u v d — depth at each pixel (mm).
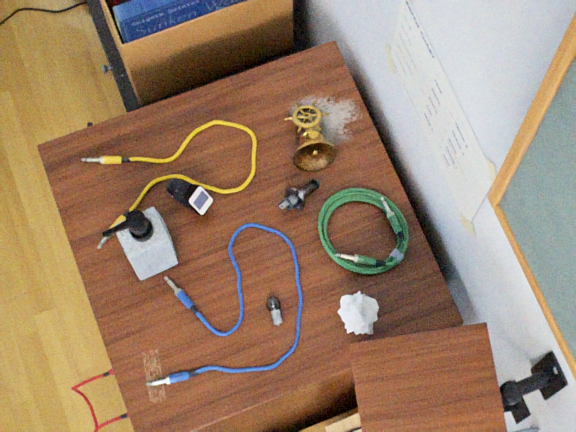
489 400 1281
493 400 1281
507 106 1209
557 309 1097
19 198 2860
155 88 2083
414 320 1648
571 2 952
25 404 2674
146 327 1632
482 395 1284
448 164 1522
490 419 1274
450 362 1300
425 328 1644
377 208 1709
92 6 2197
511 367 1593
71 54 3011
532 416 1577
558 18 991
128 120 1748
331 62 1795
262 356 1622
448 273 1762
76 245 1673
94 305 1642
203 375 1610
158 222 1555
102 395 2688
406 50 1517
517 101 1172
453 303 1659
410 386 1294
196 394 1600
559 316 1100
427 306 1656
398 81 1628
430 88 1471
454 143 1456
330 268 1673
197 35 1962
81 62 3003
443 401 1285
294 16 2247
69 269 2797
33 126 2933
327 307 1651
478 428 1272
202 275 1663
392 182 1725
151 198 1704
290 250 1681
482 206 1442
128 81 2141
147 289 1653
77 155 1725
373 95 1819
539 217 1049
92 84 2981
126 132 1741
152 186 1711
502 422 1272
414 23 1432
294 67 1790
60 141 1733
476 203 1458
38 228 2833
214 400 1598
